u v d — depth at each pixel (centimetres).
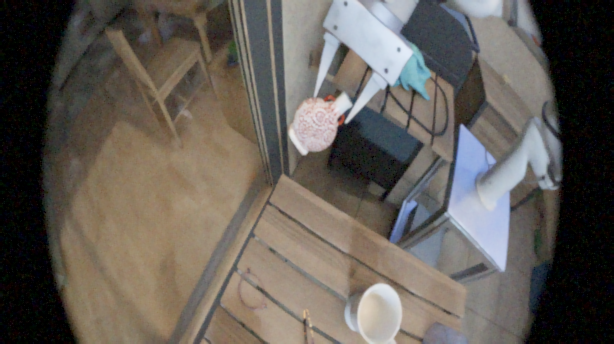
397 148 90.7
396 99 48.6
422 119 47.2
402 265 42.2
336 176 132.9
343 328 37.0
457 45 46.1
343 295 39.9
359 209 123.9
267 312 38.2
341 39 24.0
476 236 46.8
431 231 61.0
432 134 44.9
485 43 106.5
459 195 52.5
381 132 90.8
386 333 27.6
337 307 38.9
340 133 108.4
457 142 62.8
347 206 124.7
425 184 93.0
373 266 42.3
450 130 46.3
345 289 40.4
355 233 45.4
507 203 51.0
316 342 35.9
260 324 37.1
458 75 51.5
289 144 106.7
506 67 101.5
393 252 43.5
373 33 21.9
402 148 88.8
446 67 53.0
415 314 37.4
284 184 50.1
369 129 94.2
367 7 20.5
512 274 97.5
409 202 109.7
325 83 127.6
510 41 87.0
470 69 126.3
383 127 88.2
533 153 29.1
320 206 48.0
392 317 29.0
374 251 43.7
